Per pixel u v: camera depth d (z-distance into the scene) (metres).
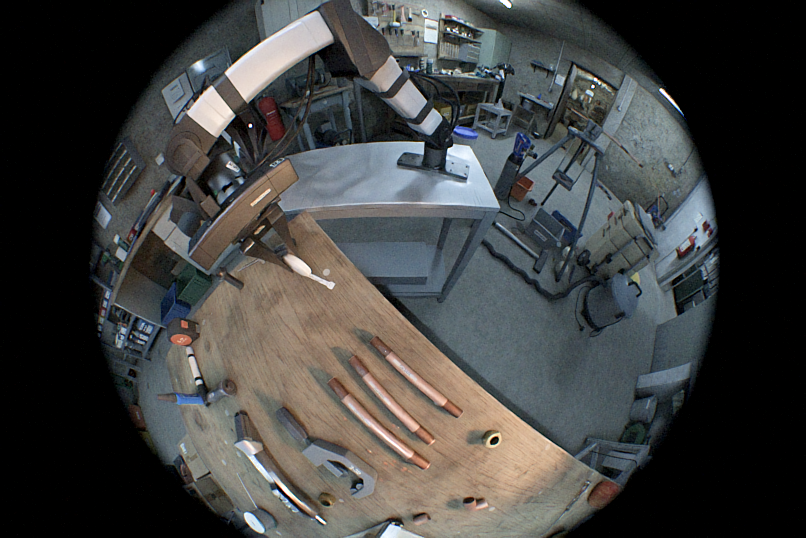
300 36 0.076
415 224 1.367
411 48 1.248
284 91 0.964
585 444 0.471
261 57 0.073
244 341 0.229
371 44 0.121
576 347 0.884
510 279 1.154
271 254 0.213
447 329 1.009
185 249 0.750
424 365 0.228
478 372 0.882
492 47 1.404
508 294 1.103
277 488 0.085
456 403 0.201
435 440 0.174
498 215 1.434
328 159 0.504
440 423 0.187
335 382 0.203
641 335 0.787
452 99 2.218
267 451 0.139
